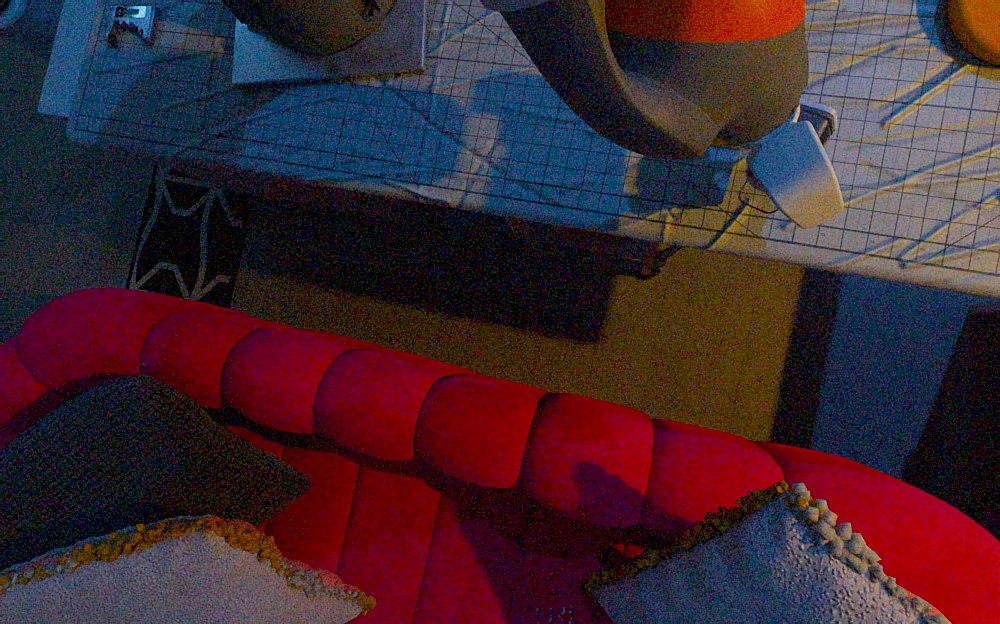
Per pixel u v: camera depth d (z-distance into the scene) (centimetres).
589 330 157.3
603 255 143.3
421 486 125.6
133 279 195.7
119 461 107.5
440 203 70.5
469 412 97.2
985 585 75.6
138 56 83.5
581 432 92.6
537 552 118.3
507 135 68.6
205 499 112.1
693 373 149.7
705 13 29.6
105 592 92.8
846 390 140.7
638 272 155.4
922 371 137.1
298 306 179.9
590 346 156.8
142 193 198.5
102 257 200.3
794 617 66.2
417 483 125.7
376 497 127.6
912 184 57.6
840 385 141.1
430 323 168.7
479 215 168.0
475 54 70.5
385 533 126.4
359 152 73.2
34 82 215.2
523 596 118.5
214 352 110.2
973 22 55.3
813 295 144.4
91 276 200.7
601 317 156.8
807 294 144.8
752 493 68.2
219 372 110.0
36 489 108.3
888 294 140.3
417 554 125.0
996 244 55.4
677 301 152.3
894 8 59.5
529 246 163.5
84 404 103.9
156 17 82.7
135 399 101.8
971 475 132.9
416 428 101.4
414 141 71.5
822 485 85.5
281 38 74.0
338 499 130.1
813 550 63.3
